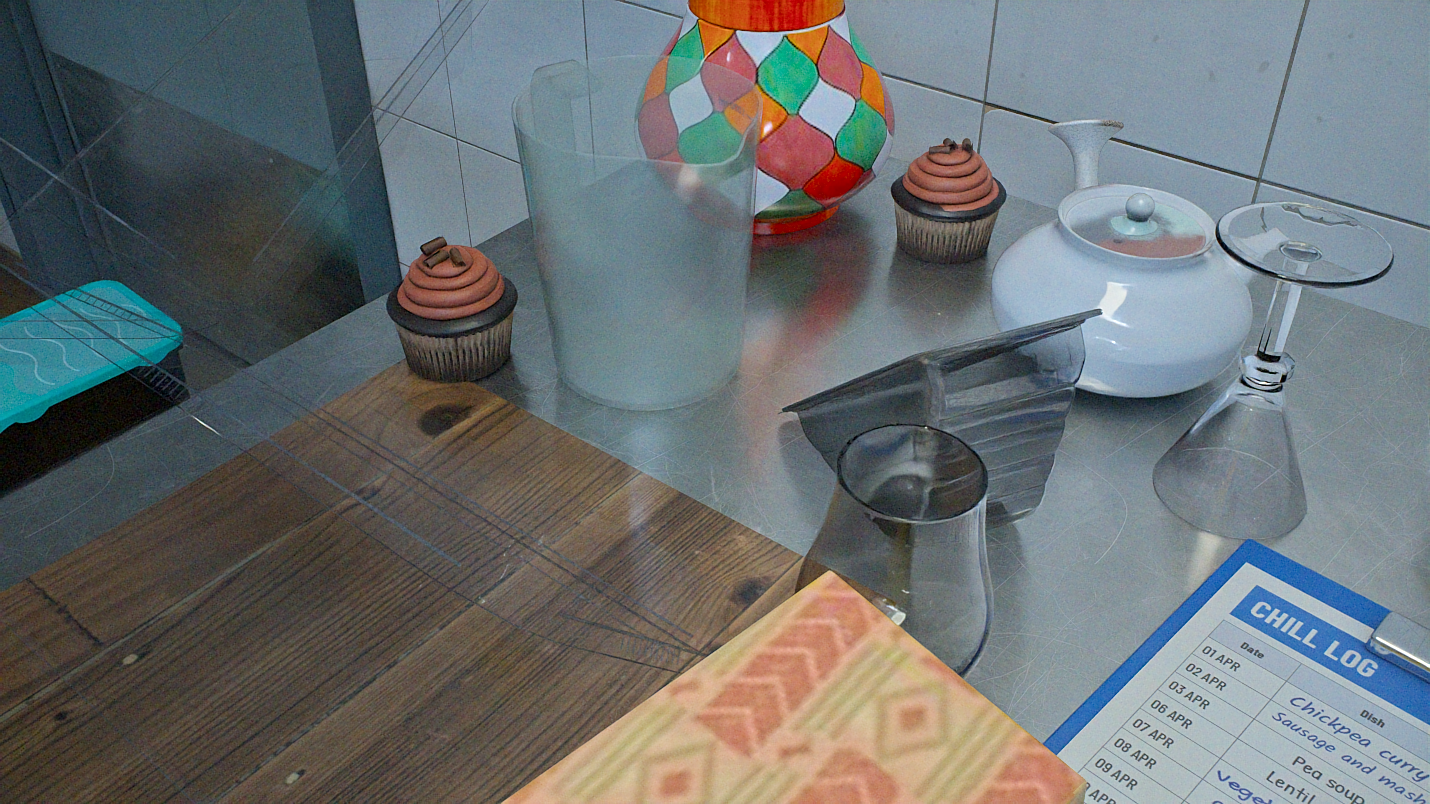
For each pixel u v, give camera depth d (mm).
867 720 212
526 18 1201
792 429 627
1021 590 538
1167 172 870
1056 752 466
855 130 733
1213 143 841
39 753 473
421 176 1431
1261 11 783
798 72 716
